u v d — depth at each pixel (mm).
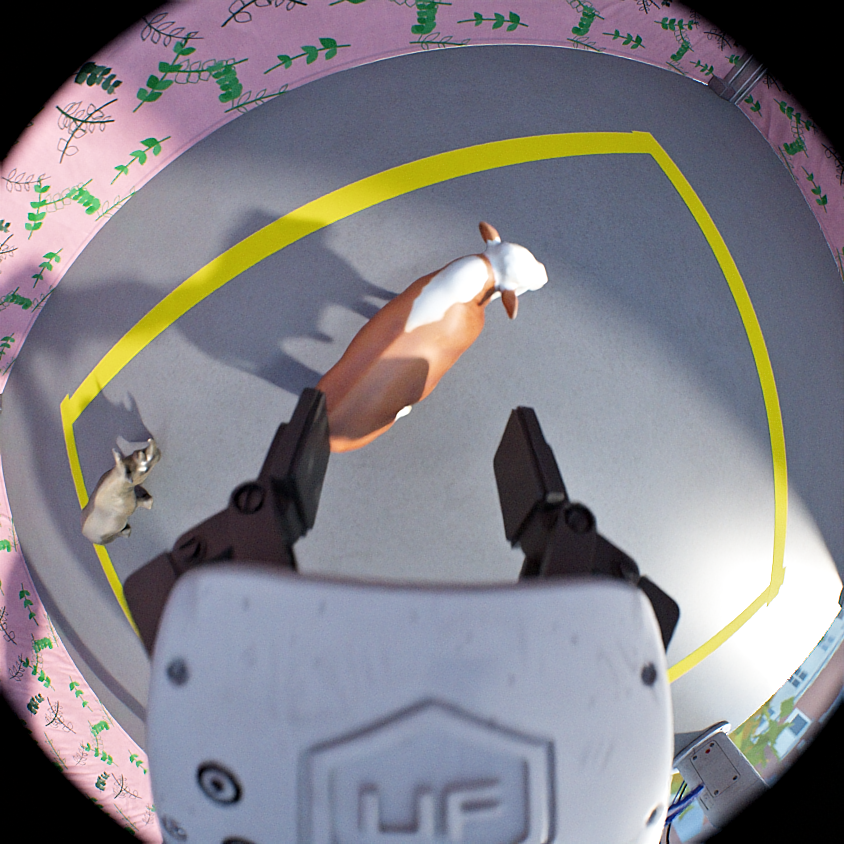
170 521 209
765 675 182
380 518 199
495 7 117
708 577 188
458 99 187
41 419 221
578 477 193
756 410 182
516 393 193
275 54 135
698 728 190
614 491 192
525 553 94
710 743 166
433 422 196
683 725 191
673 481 189
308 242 197
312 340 198
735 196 172
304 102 193
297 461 83
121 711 239
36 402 222
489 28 153
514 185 188
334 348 198
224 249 200
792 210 161
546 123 184
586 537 77
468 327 132
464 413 195
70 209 145
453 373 195
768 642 183
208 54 95
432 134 189
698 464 187
